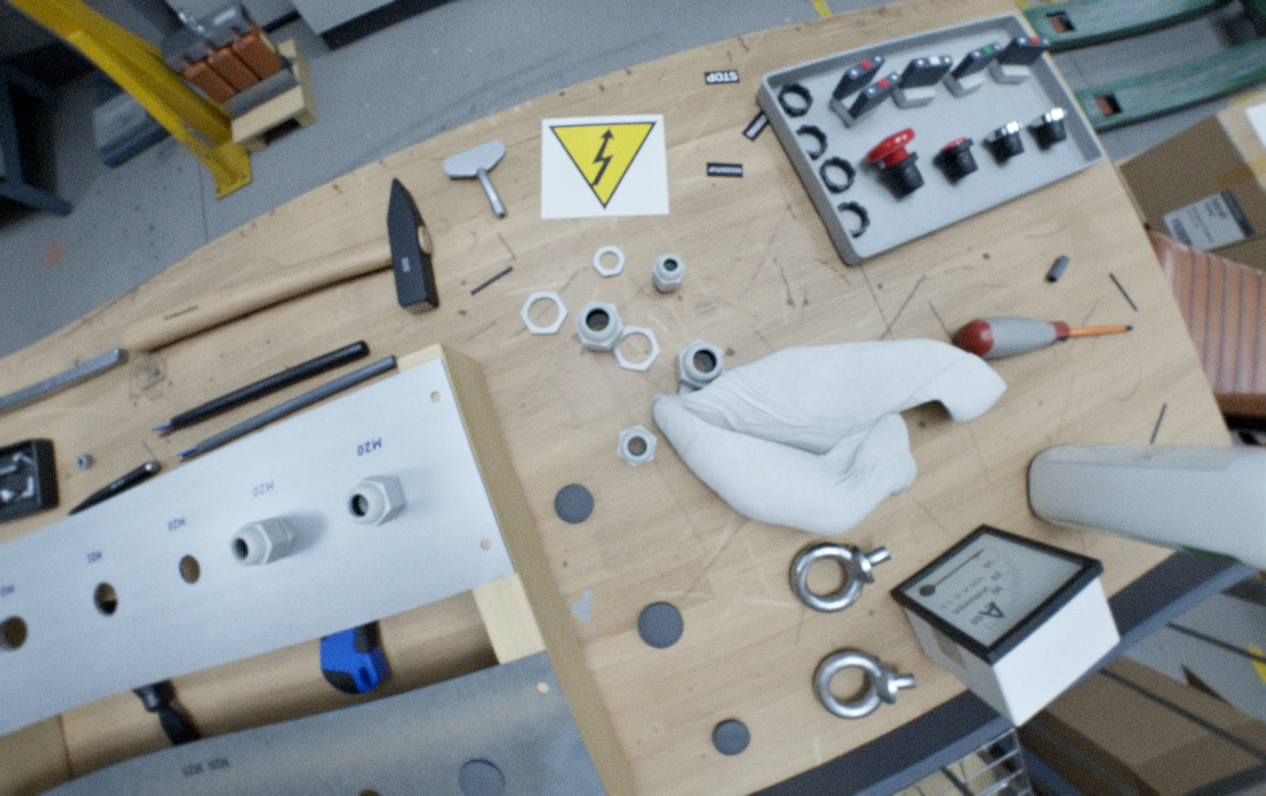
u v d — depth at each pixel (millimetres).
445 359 247
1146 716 709
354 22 1283
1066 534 294
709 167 326
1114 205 325
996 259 319
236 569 230
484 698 223
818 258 319
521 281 318
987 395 268
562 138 330
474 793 211
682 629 284
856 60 328
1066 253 319
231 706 283
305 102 1245
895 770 245
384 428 238
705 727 283
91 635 224
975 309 314
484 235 322
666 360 311
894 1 1359
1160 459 203
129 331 294
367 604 228
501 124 333
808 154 316
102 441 307
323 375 312
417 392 241
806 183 318
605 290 317
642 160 327
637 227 322
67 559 229
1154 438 300
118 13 1089
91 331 318
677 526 299
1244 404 580
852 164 324
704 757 280
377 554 231
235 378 312
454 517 233
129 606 226
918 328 313
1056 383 307
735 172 325
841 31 342
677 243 321
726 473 262
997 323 282
